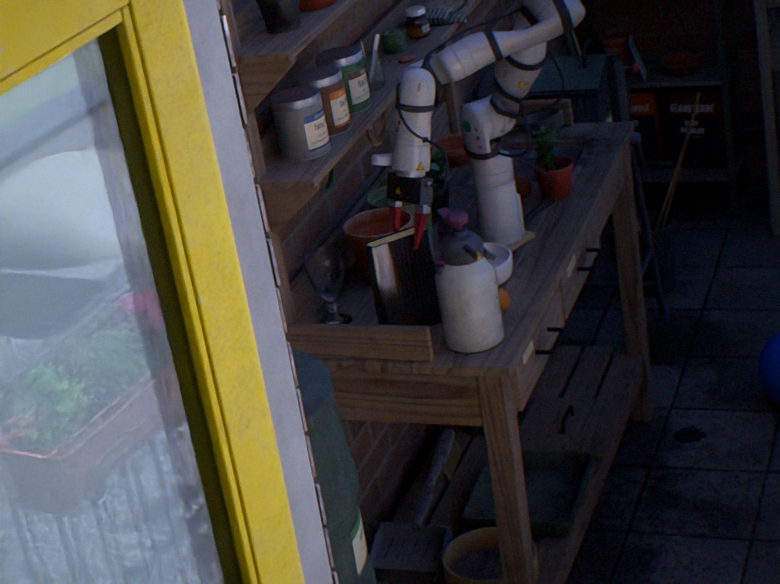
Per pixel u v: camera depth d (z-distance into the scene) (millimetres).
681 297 4807
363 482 3672
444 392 3022
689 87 5278
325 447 2379
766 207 5247
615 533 3763
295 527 2047
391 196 3086
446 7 3788
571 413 3891
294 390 2043
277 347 1998
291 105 3027
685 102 5258
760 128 5343
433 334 3108
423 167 3022
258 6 3108
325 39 3485
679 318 4688
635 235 4005
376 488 3743
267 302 1972
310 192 2994
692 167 5322
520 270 3278
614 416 3840
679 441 4065
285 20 2985
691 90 5249
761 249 4966
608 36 5365
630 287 4052
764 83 4837
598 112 4115
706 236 5159
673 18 5336
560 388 4069
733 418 4096
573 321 4844
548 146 3545
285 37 2966
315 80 3121
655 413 4225
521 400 3006
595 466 3686
